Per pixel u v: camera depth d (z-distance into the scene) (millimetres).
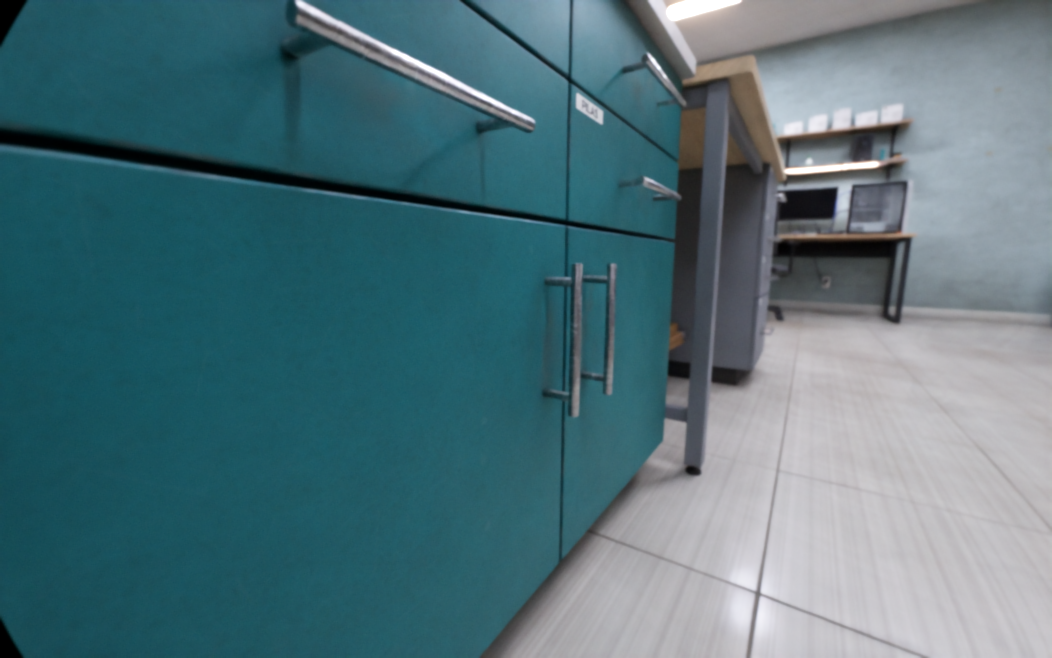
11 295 158
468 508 401
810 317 3925
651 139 734
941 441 1196
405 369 322
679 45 739
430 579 365
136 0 179
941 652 545
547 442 518
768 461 1062
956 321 3788
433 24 313
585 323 577
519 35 400
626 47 611
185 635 216
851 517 831
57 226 167
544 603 615
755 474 996
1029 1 3401
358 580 302
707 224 903
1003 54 3545
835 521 817
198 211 204
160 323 196
